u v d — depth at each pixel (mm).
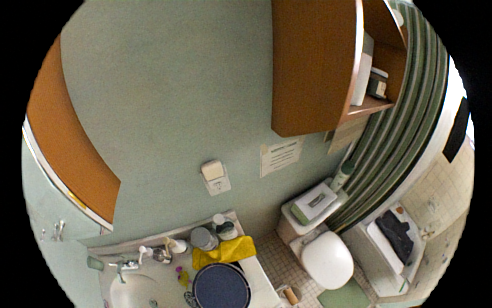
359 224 794
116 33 68
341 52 97
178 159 269
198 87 199
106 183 166
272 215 795
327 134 388
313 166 602
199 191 363
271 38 184
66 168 67
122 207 262
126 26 71
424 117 189
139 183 253
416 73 147
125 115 161
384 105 228
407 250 395
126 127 173
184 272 364
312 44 126
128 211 281
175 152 256
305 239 795
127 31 78
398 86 254
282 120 271
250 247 455
